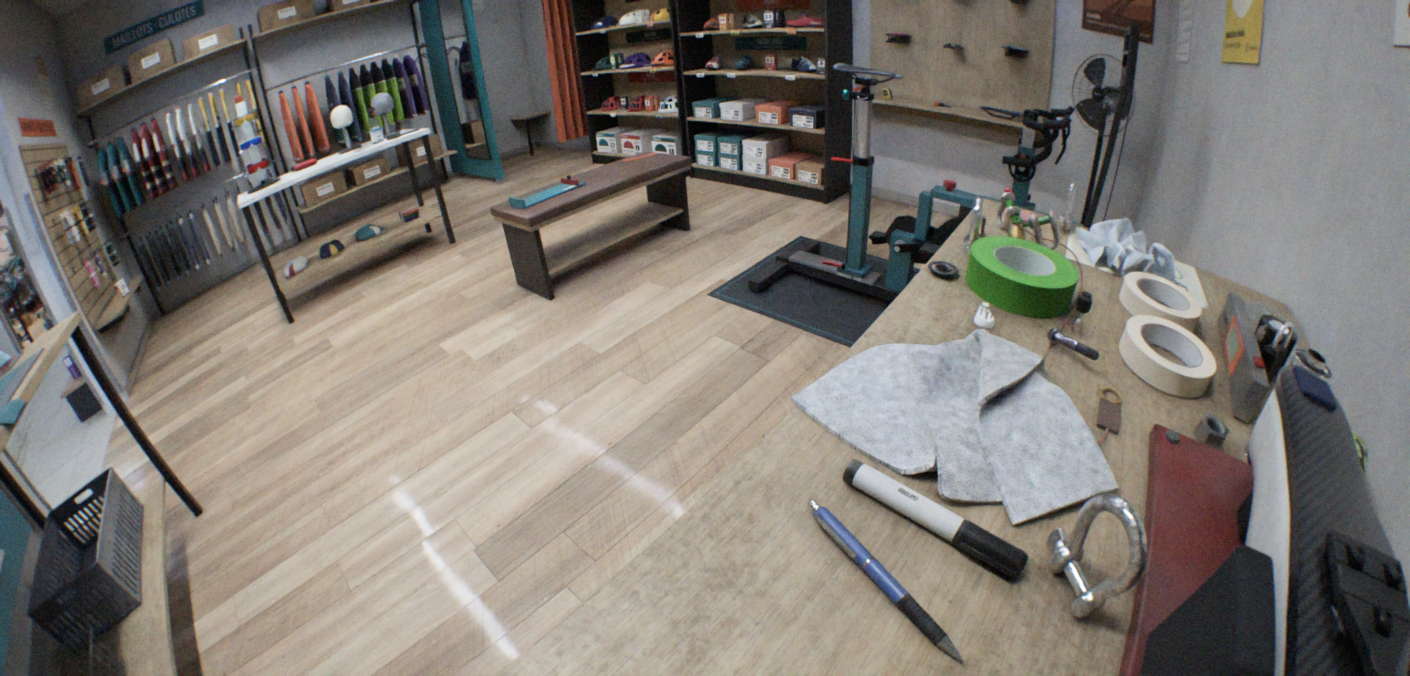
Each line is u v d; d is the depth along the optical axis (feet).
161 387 6.797
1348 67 0.726
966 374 1.293
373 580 3.792
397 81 13.147
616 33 13.621
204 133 9.714
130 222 8.640
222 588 3.477
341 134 12.071
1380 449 0.550
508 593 3.747
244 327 8.518
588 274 8.589
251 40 9.425
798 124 10.167
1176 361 1.242
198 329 8.831
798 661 0.754
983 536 0.843
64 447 5.187
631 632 0.830
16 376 1.685
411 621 3.474
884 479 1.007
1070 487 0.924
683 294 7.707
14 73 2.980
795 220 9.931
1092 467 0.945
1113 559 0.771
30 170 3.817
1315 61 1.018
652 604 0.878
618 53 12.962
